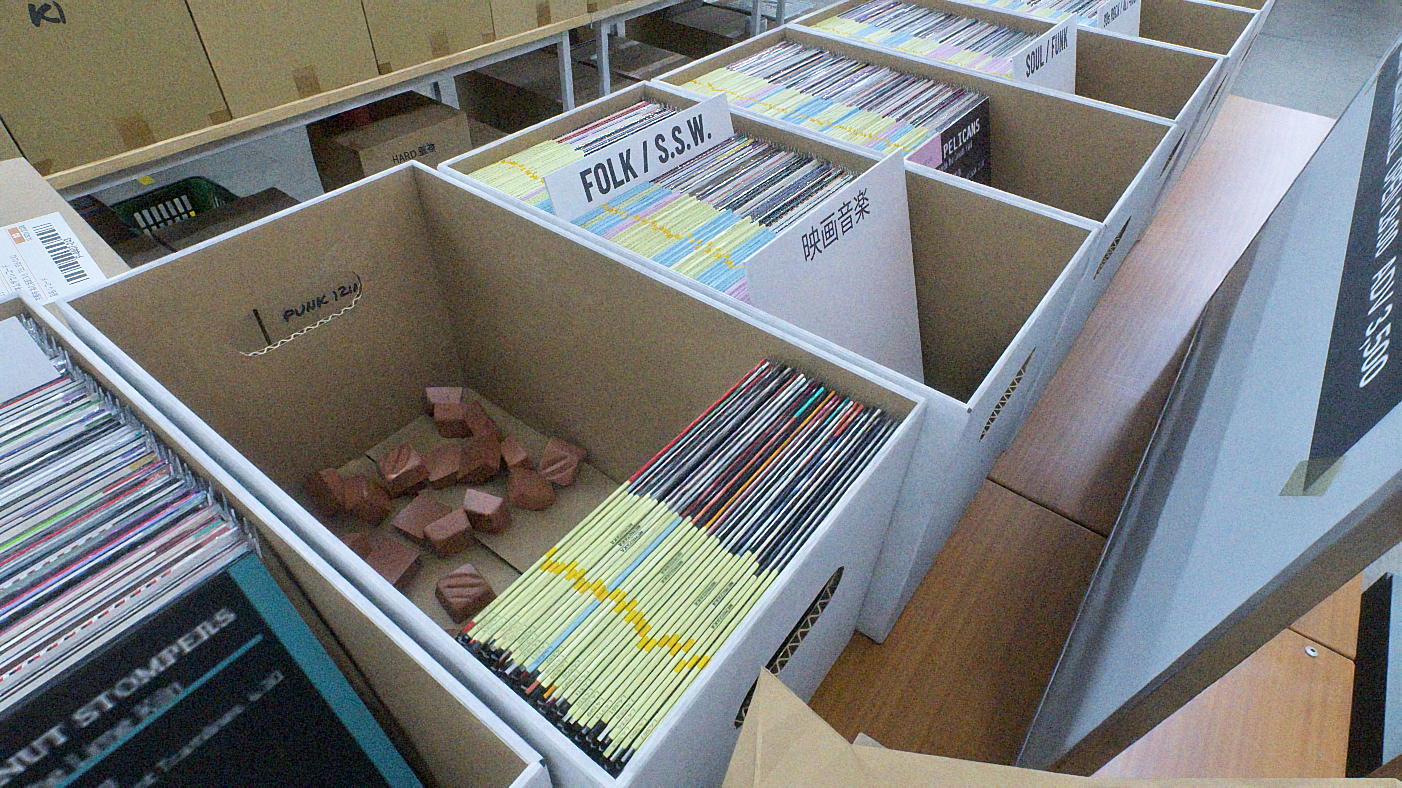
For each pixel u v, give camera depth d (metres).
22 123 1.248
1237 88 4.077
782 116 0.579
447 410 0.539
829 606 0.337
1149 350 0.684
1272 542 0.238
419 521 0.479
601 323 0.438
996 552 0.508
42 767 0.231
